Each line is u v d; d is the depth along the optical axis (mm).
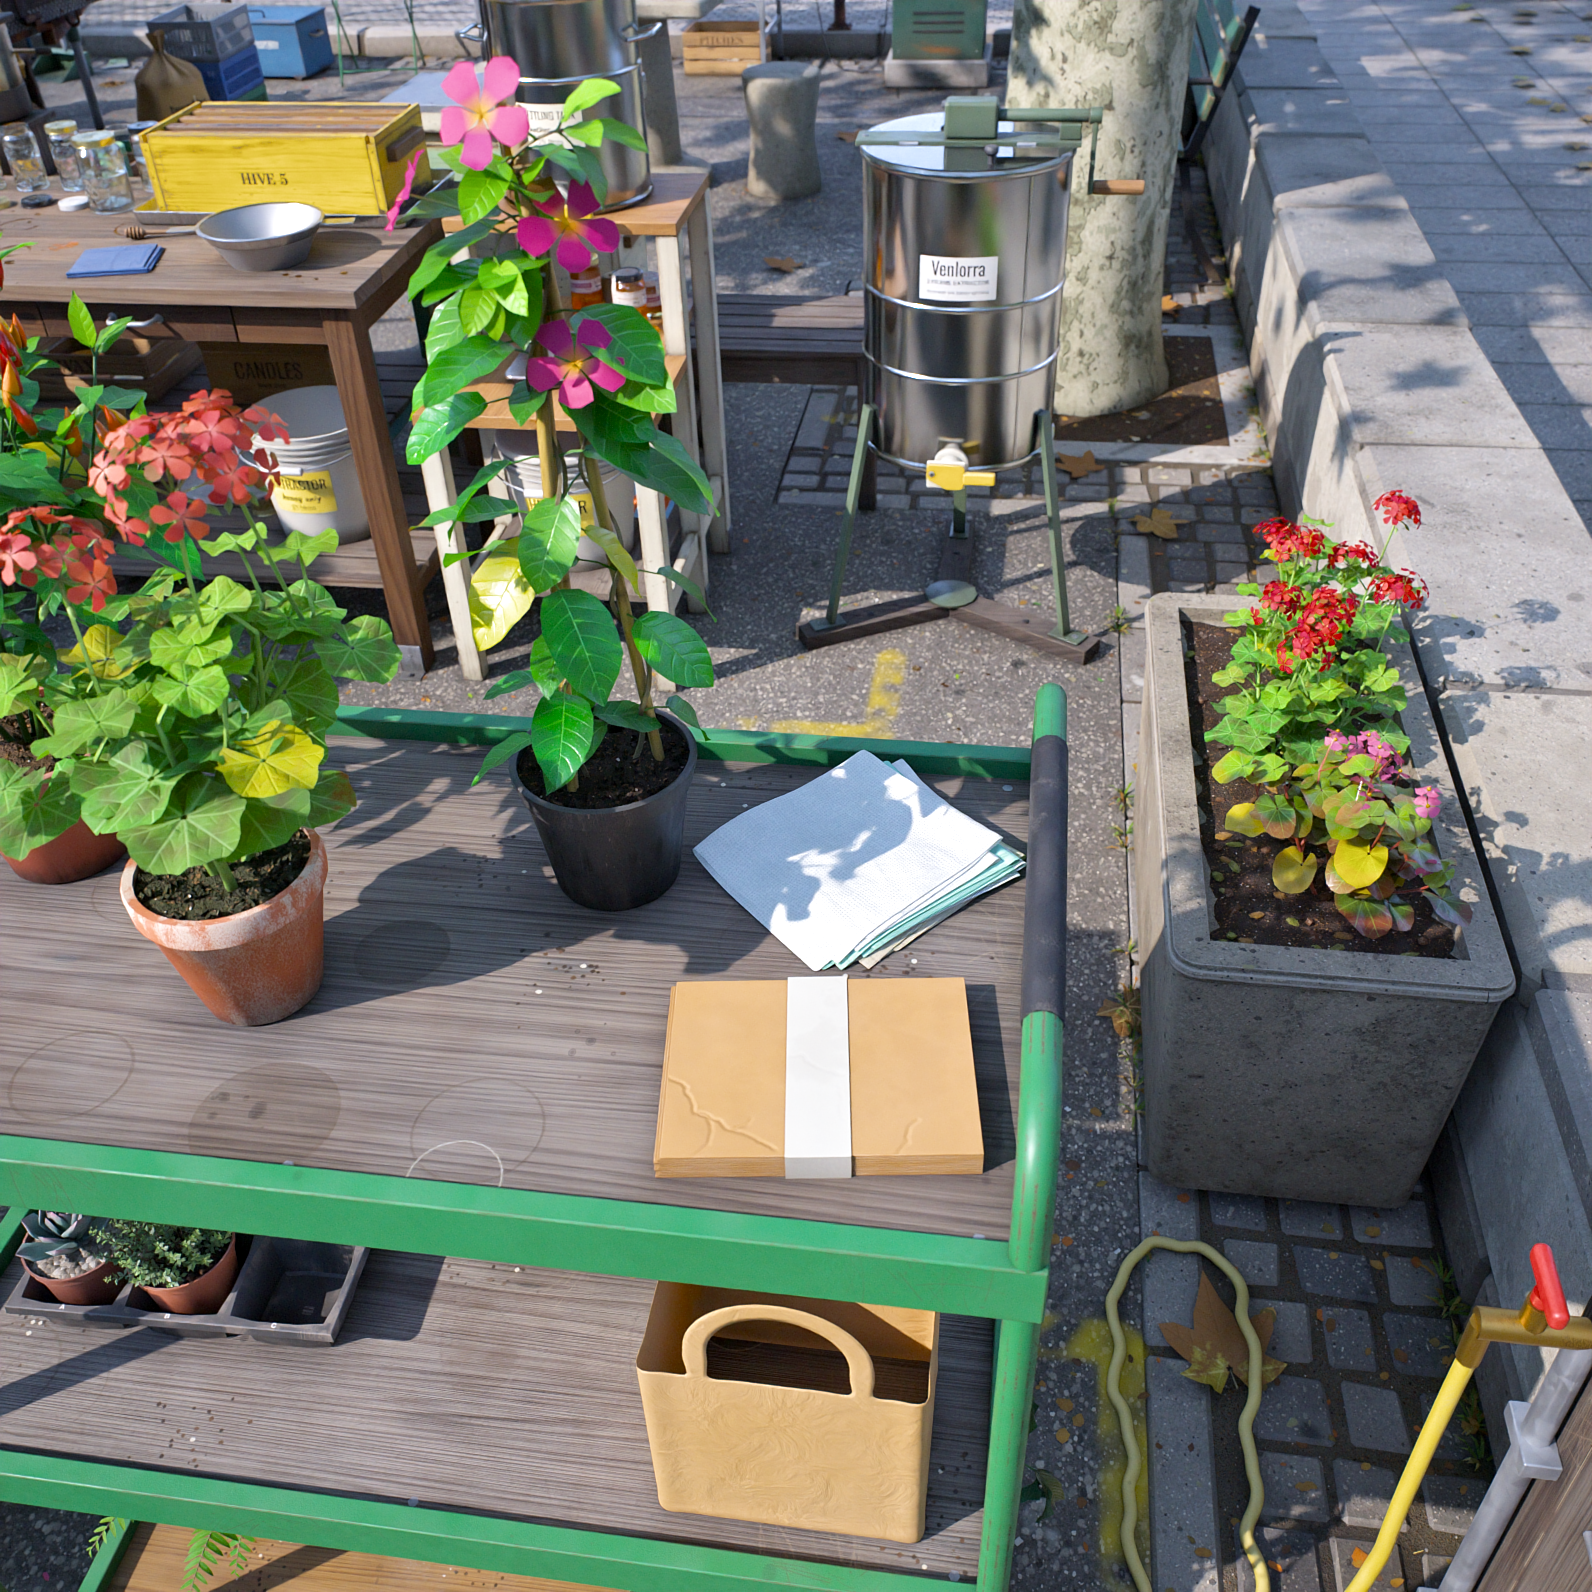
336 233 3055
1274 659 2128
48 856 1134
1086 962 2556
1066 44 3841
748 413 4376
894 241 2832
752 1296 1260
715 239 5625
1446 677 2331
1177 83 3913
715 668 3312
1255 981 1835
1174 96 3926
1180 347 4661
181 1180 910
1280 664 1987
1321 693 2021
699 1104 942
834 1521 1155
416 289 821
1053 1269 2085
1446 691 2313
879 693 3215
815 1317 989
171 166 3079
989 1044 1000
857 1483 1115
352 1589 1577
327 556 3326
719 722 3149
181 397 4042
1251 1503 1803
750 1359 1286
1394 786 1934
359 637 898
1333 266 3767
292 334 2896
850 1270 863
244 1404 1268
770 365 3684
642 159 3018
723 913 1110
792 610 3496
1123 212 4031
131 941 1106
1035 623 3352
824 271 5311
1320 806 1884
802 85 5757
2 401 945
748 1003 1010
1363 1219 2135
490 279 810
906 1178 916
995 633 3387
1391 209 4103
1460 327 3422
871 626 3383
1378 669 2054
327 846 1186
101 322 2938
